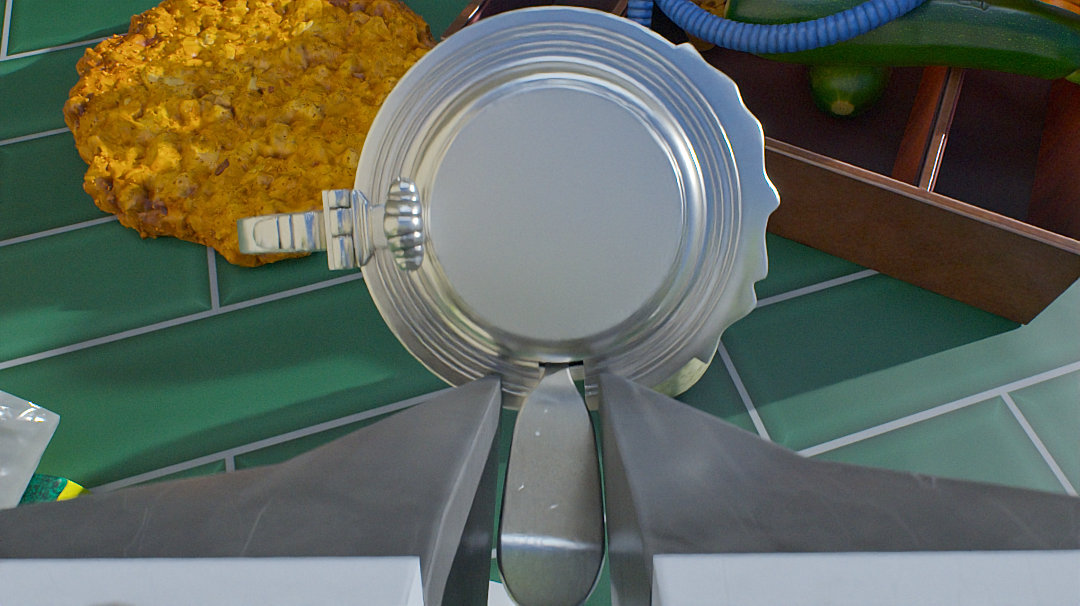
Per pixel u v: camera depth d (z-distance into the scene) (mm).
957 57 387
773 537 51
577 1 525
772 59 419
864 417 363
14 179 444
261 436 358
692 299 109
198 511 56
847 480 60
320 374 376
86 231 424
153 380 374
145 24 480
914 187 359
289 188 412
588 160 101
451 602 58
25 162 452
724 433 75
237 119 441
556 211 102
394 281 109
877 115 465
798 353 382
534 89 100
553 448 99
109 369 377
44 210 432
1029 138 455
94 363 379
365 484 61
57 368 378
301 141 426
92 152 429
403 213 94
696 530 52
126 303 398
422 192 102
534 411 103
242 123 439
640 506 55
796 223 406
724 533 52
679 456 67
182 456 353
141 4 531
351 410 365
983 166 443
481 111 100
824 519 53
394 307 110
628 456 68
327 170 417
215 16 487
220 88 455
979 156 447
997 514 53
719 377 374
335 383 373
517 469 96
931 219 362
